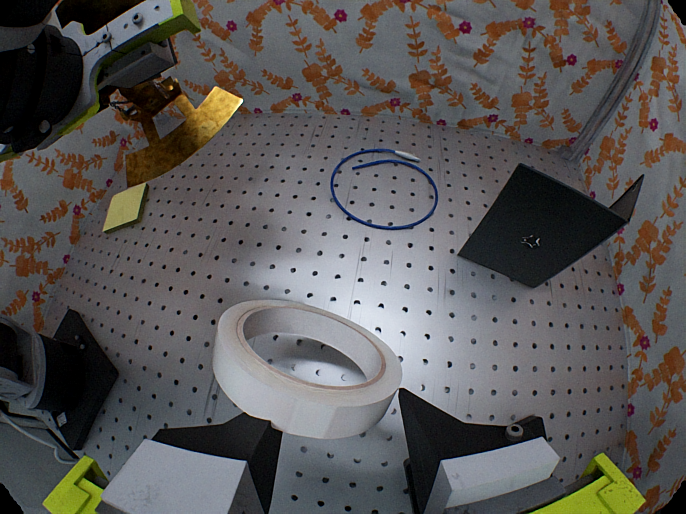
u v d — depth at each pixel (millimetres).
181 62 337
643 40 128
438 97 349
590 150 313
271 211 332
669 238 164
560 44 216
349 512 174
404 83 341
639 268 212
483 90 318
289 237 306
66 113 90
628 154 229
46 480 388
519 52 250
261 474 70
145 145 424
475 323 249
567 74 247
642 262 208
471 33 250
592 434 176
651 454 107
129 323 263
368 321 257
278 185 344
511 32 230
